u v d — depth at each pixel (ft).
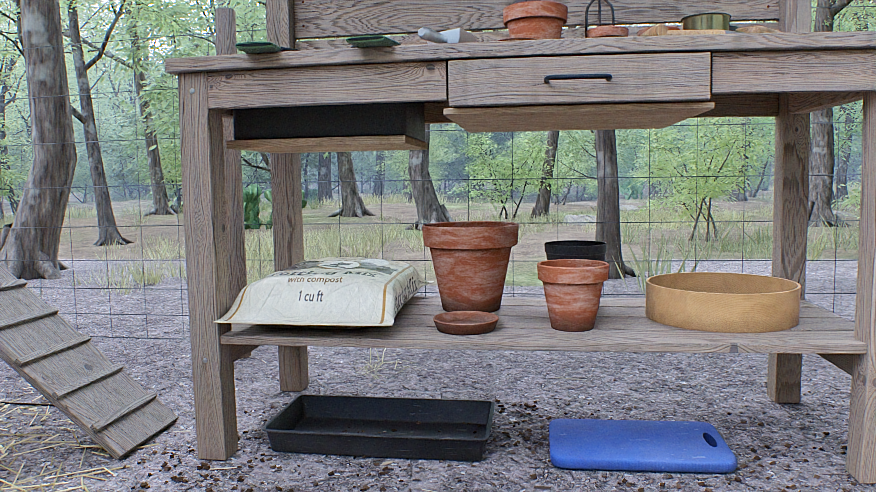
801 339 4.428
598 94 4.258
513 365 7.416
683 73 4.173
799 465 4.640
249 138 5.124
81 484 4.521
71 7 22.861
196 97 4.687
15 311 5.448
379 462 4.895
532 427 5.542
